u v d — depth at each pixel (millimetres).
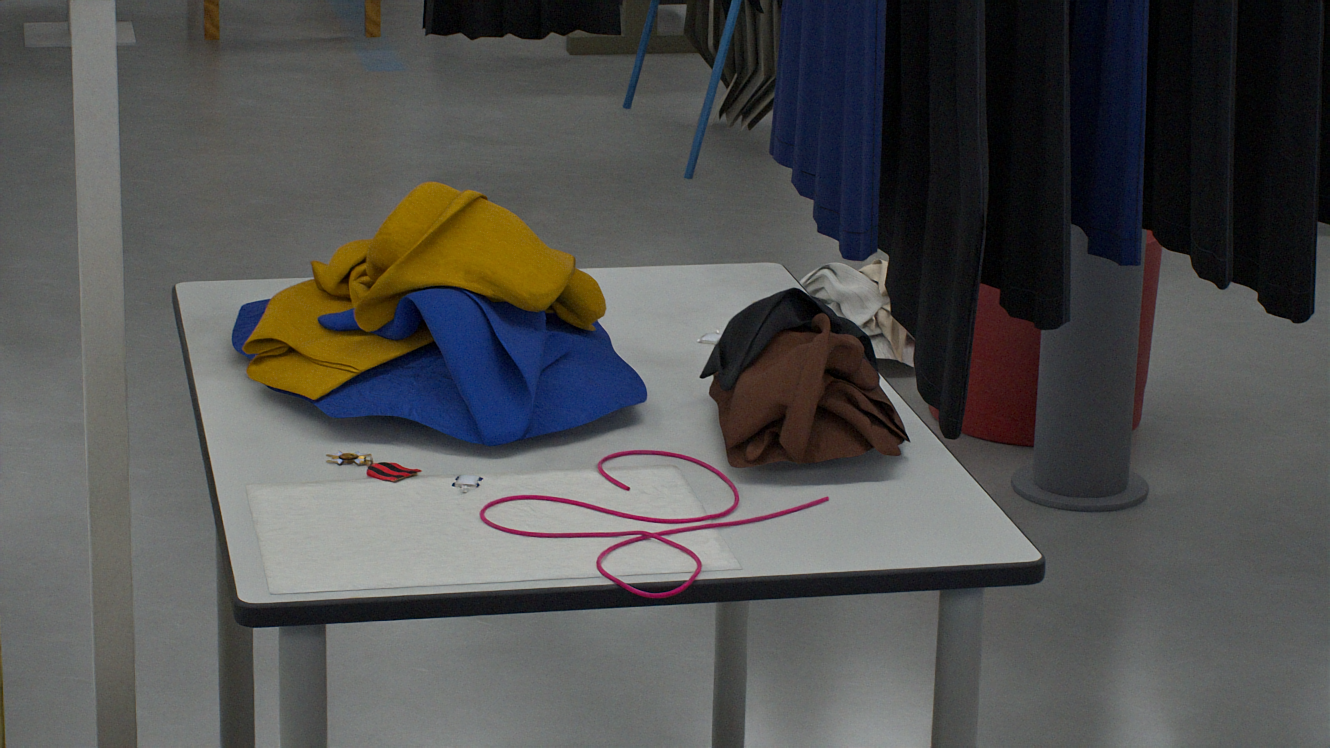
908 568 2618
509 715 4205
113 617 3737
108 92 3544
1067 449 5048
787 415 2791
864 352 2987
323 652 2582
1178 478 5205
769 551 2648
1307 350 5936
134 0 9041
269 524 2679
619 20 7170
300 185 6983
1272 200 4025
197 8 8947
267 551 2617
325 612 2518
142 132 7443
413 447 2887
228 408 2985
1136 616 4605
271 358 3033
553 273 2983
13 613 4512
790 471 2848
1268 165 4060
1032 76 3936
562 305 3115
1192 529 4969
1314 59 3932
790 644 4469
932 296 4010
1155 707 4283
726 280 3461
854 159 3880
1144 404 5589
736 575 2592
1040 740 4168
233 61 8254
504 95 7932
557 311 3108
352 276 3108
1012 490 5128
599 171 7176
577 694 4279
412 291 3016
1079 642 4502
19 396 5480
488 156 7292
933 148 3907
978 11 3809
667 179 7118
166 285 6179
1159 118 4090
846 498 2781
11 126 7470
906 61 4012
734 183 7097
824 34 3963
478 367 2895
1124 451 5074
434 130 7536
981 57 3819
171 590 4613
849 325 2964
